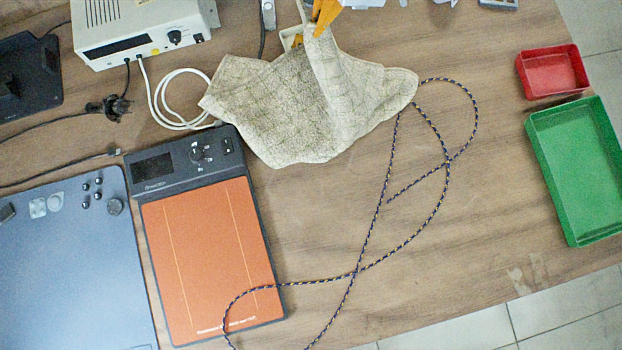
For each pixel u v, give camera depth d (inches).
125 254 25.36
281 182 26.12
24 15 28.40
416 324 24.51
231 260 24.95
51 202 25.83
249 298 24.55
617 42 59.30
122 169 26.43
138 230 25.73
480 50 27.49
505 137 26.41
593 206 25.47
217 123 26.60
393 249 25.31
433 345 52.27
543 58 27.28
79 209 25.90
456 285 24.86
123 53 26.40
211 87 26.77
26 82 27.45
